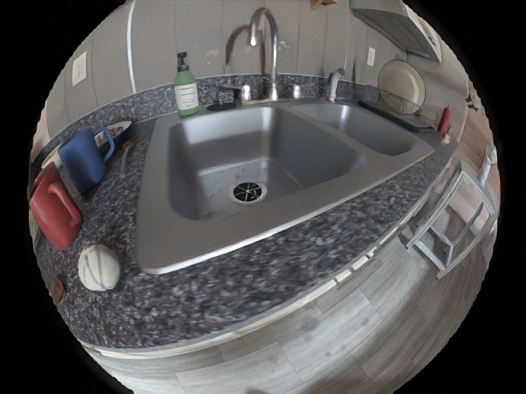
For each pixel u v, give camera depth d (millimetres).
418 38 366
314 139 407
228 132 501
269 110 509
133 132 386
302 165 480
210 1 296
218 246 146
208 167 538
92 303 84
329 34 520
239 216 173
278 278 129
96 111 342
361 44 596
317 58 590
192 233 155
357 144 318
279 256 144
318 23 470
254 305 112
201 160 512
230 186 502
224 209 431
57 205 100
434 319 575
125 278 114
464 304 469
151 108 450
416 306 717
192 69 444
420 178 246
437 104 714
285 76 587
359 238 157
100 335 64
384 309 767
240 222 167
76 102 275
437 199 990
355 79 740
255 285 124
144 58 341
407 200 200
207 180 522
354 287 911
